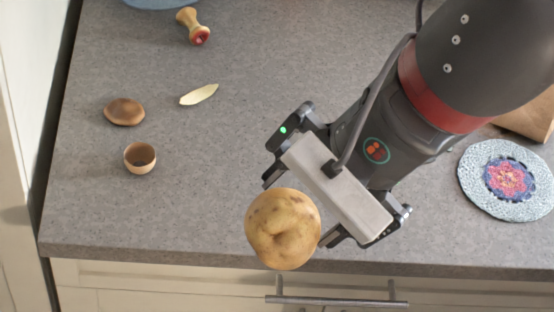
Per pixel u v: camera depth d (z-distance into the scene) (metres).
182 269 1.155
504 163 1.169
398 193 1.121
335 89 1.221
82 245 1.018
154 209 1.061
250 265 1.058
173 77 1.199
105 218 1.045
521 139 1.206
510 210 1.120
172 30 1.255
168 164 1.106
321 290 1.192
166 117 1.153
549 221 1.122
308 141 0.598
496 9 0.529
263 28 1.280
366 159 0.616
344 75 1.240
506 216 1.113
